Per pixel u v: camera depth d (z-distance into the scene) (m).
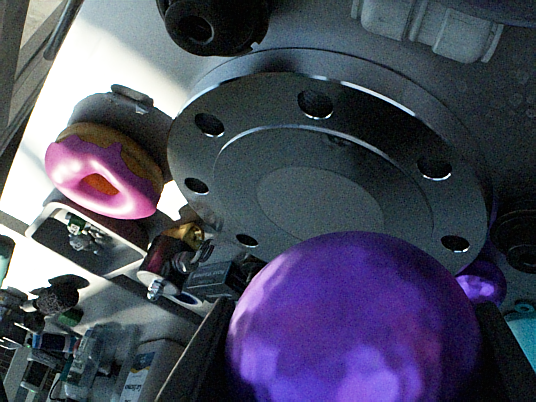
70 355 1.560
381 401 0.056
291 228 0.336
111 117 0.286
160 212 0.411
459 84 0.194
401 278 0.058
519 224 0.259
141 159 0.306
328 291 0.057
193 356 0.070
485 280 0.318
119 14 0.194
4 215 0.537
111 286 0.675
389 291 0.057
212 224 0.365
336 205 0.292
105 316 0.874
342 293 0.057
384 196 0.268
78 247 0.476
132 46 0.217
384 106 0.200
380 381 0.056
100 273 0.544
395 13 0.144
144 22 0.199
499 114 0.203
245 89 0.212
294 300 0.058
